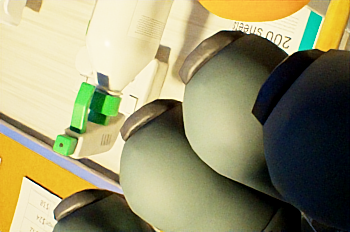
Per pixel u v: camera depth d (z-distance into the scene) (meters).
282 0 0.254
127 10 0.554
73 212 0.083
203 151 0.064
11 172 0.892
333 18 0.171
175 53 0.765
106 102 0.594
